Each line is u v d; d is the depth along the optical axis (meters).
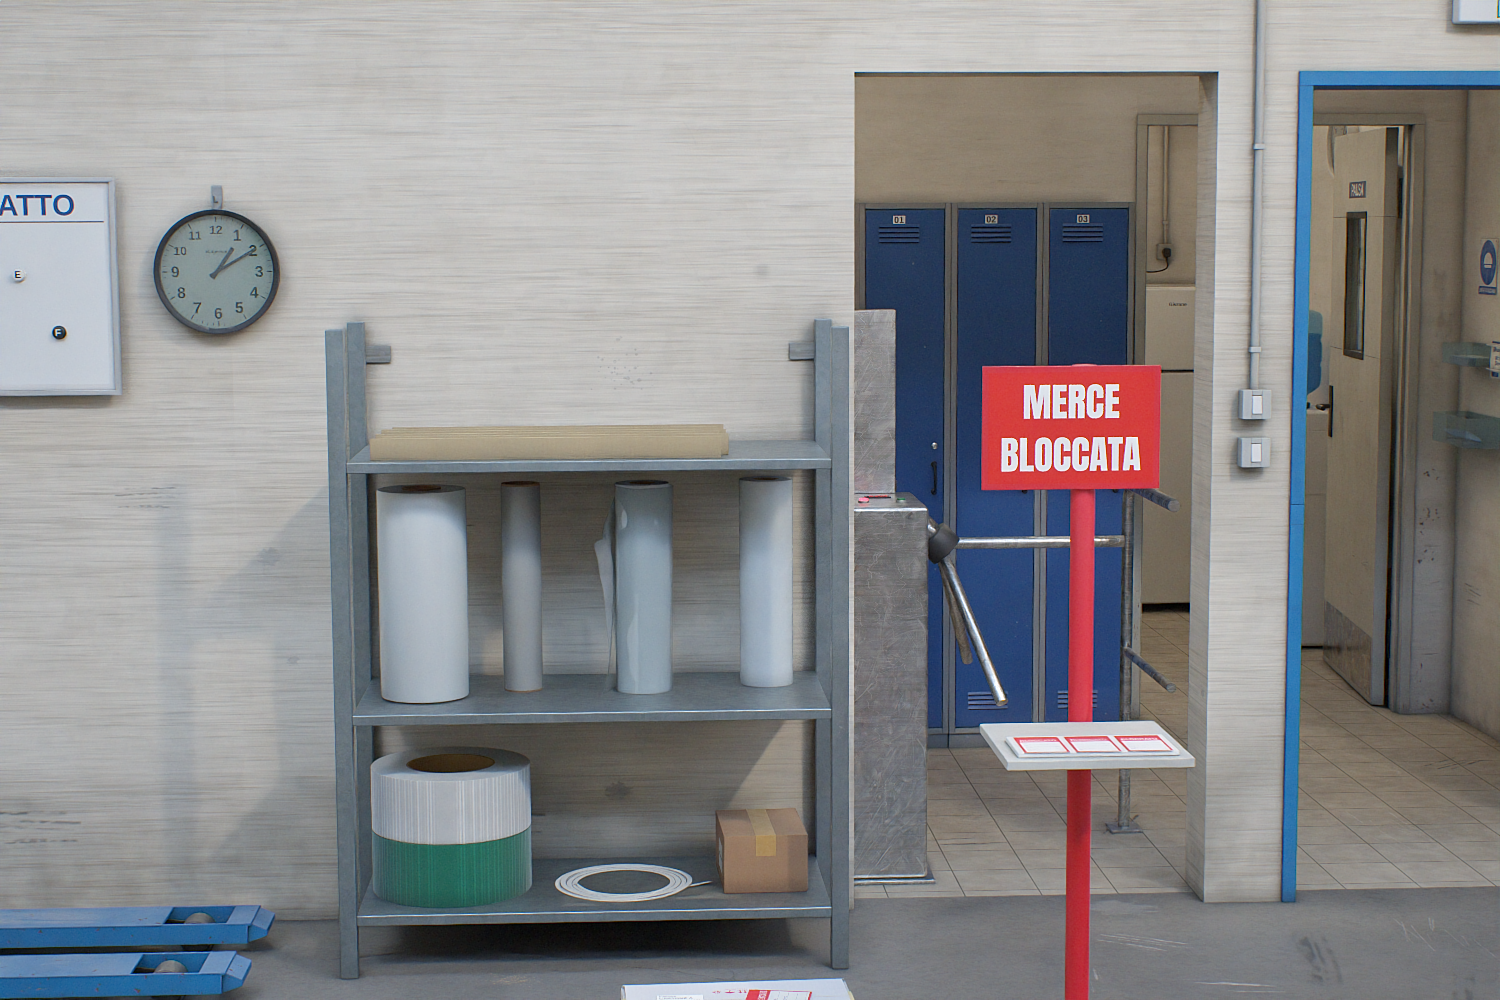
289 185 5.797
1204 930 5.877
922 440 7.813
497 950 5.743
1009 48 5.847
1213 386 5.968
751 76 5.823
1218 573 6.022
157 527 5.875
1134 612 8.361
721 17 5.804
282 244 5.812
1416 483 8.372
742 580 5.774
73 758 5.929
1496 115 7.958
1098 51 5.859
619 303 5.870
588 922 5.971
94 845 5.957
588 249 5.851
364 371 5.811
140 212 5.787
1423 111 8.225
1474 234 8.174
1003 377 3.846
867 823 6.296
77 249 5.747
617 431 5.652
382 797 5.618
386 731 5.961
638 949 5.745
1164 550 10.668
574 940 5.820
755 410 5.917
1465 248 8.262
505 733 5.977
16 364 5.771
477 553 5.922
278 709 5.941
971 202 7.734
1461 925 5.907
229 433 5.858
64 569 5.875
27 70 5.735
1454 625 8.411
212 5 5.740
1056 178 8.187
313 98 5.777
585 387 5.889
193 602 5.900
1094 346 7.806
